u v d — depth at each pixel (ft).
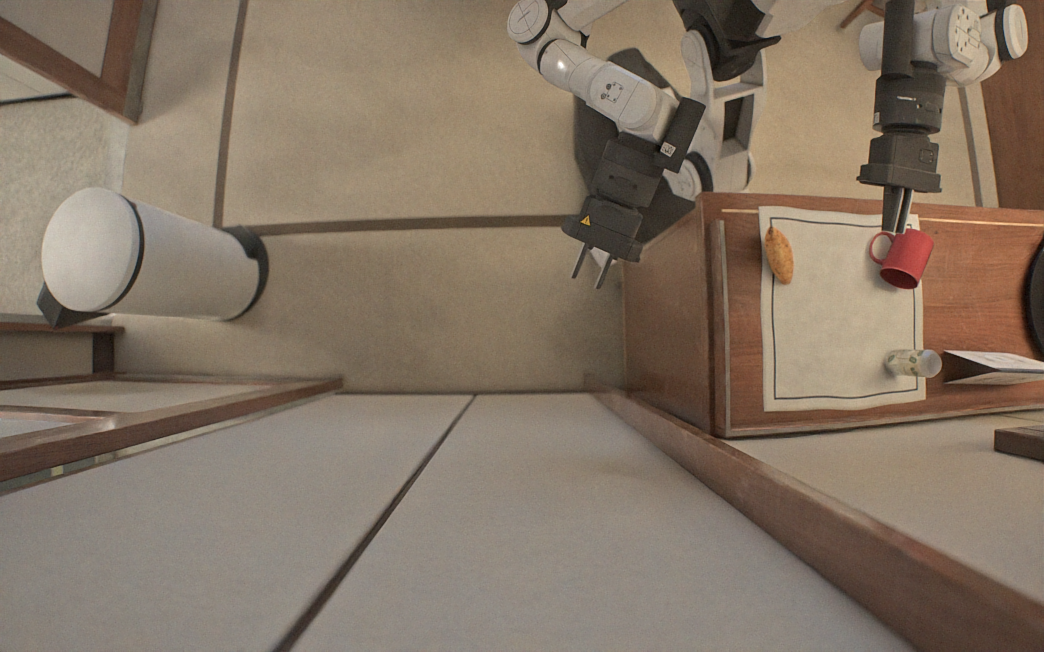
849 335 2.805
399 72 5.894
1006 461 1.722
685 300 3.304
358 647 0.859
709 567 1.175
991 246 2.827
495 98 5.862
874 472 1.819
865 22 5.899
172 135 5.890
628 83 1.870
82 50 4.812
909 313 2.807
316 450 2.596
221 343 5.735
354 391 5.563
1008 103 5.825
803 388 2.790
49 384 4.165
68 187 5.875
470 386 5.684
